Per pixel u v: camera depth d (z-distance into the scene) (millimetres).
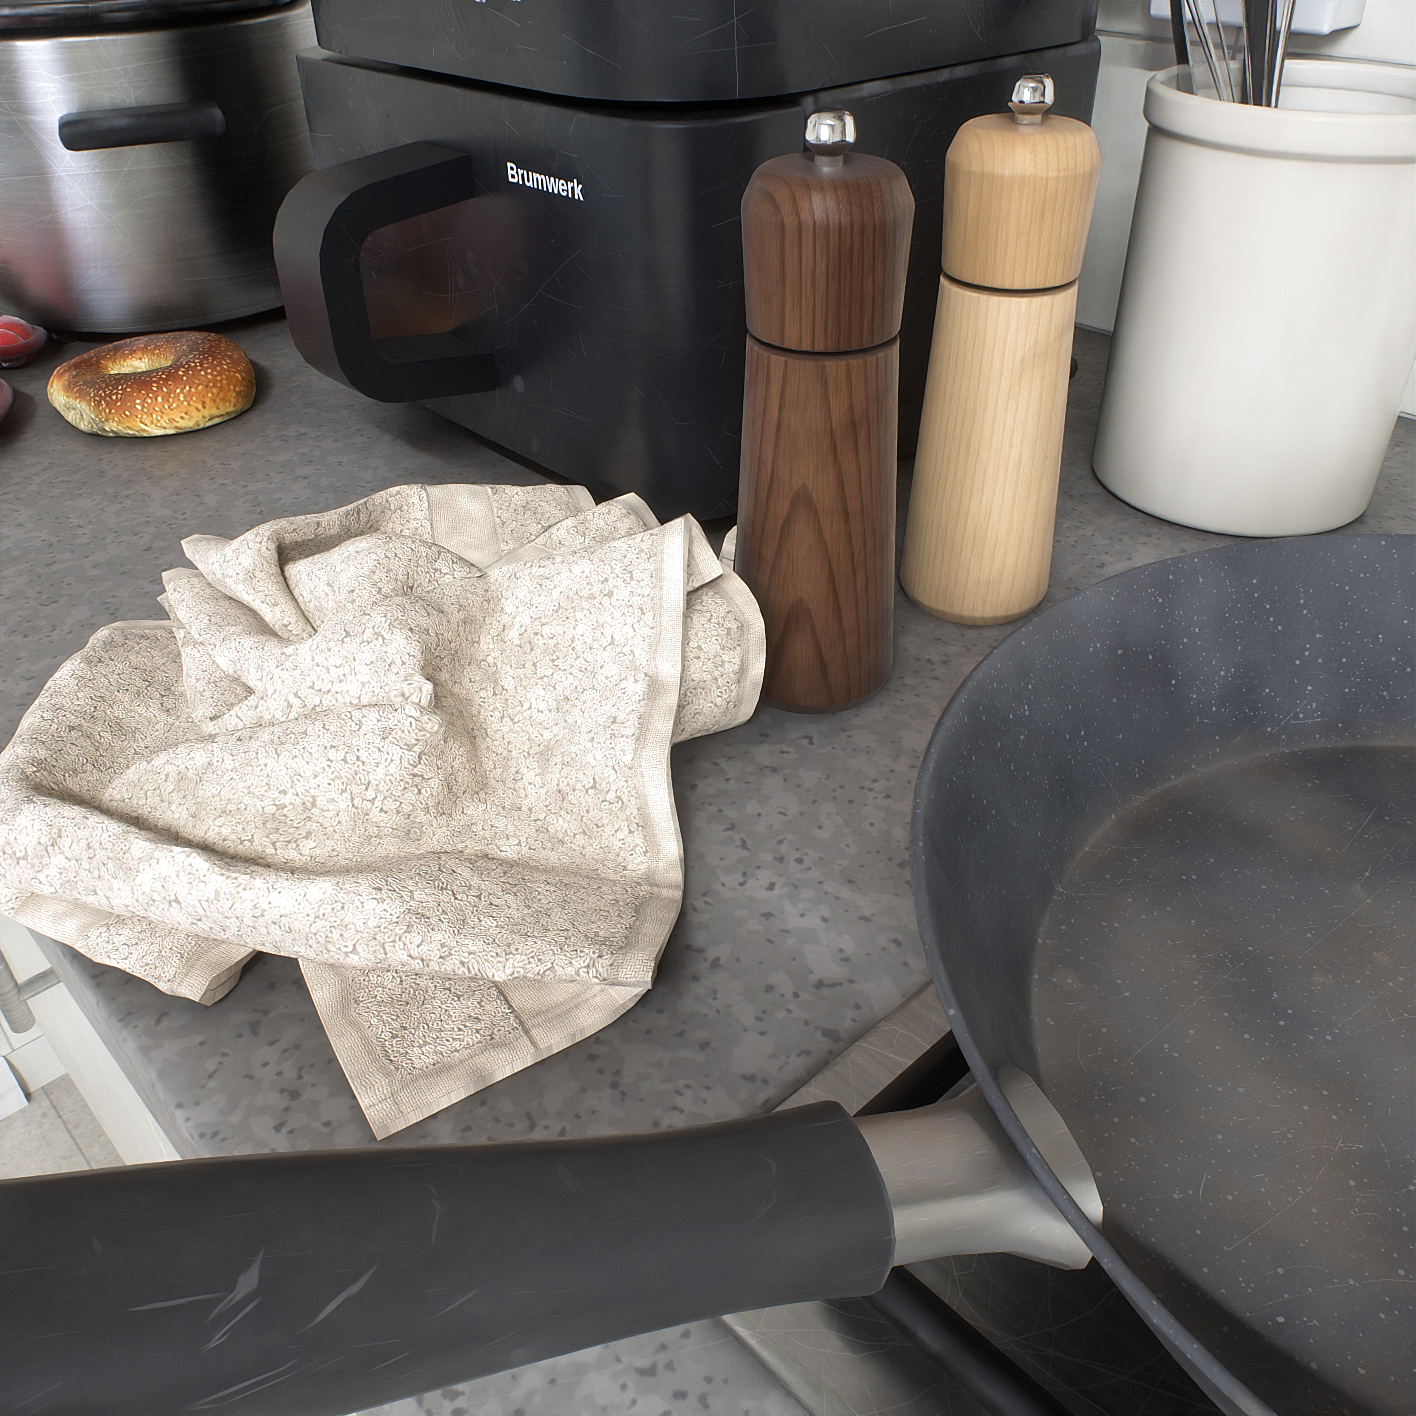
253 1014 311
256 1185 138
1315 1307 194
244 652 389
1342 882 272
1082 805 283
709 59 401
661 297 433
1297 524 501
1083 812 283
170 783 337
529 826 358
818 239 326
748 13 396
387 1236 137
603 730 360
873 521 379
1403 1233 204
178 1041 304
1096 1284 244
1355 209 430
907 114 459
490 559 468
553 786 363
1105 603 289
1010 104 376
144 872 302
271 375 677
